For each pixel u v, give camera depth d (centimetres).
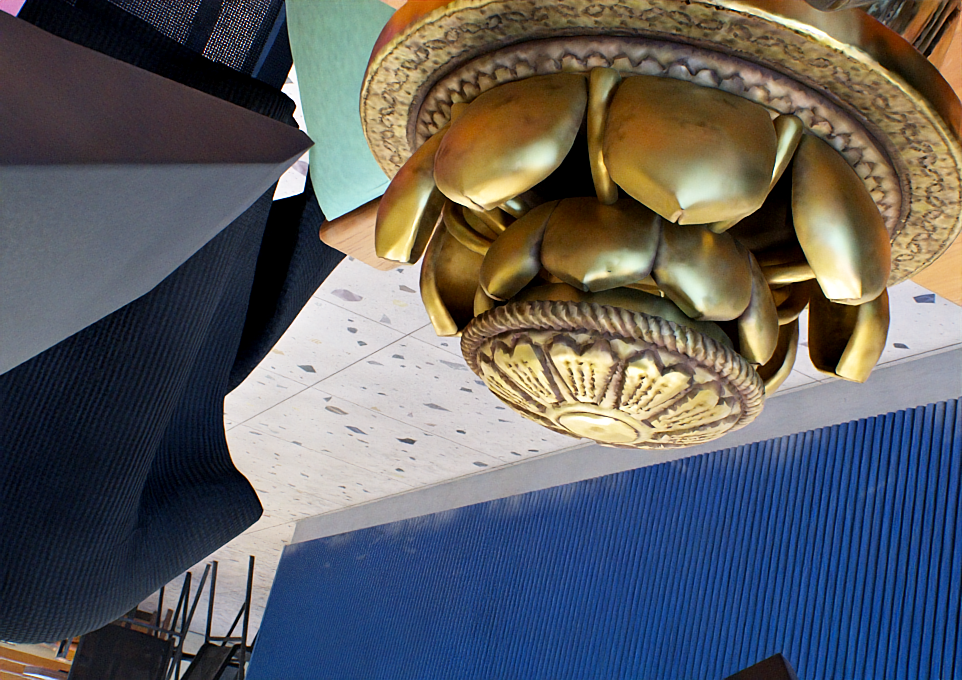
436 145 16.9
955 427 195.1
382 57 16.7
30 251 6.7
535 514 309.1
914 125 15.4
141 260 8.9
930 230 17.6
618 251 15.5
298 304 77.1
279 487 431.3
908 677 184.6
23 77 6.2
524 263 16.1
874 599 196.6
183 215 8.6
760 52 14.7
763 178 14.5
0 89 5.8
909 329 201.5
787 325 19.5
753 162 14.4
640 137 14.3
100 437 62.6
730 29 14.5
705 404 15.9
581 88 15.3
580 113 15.1
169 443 71.2
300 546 464.0
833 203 14.9
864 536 203.8
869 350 17.1
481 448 325.8
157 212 8.0
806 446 225.5
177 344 63.7
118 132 6.8
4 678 808.5
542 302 15.6
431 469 358.6
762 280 16.5
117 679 621.3
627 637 252.8
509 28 15.4
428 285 19.0
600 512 281.8
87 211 6.8
